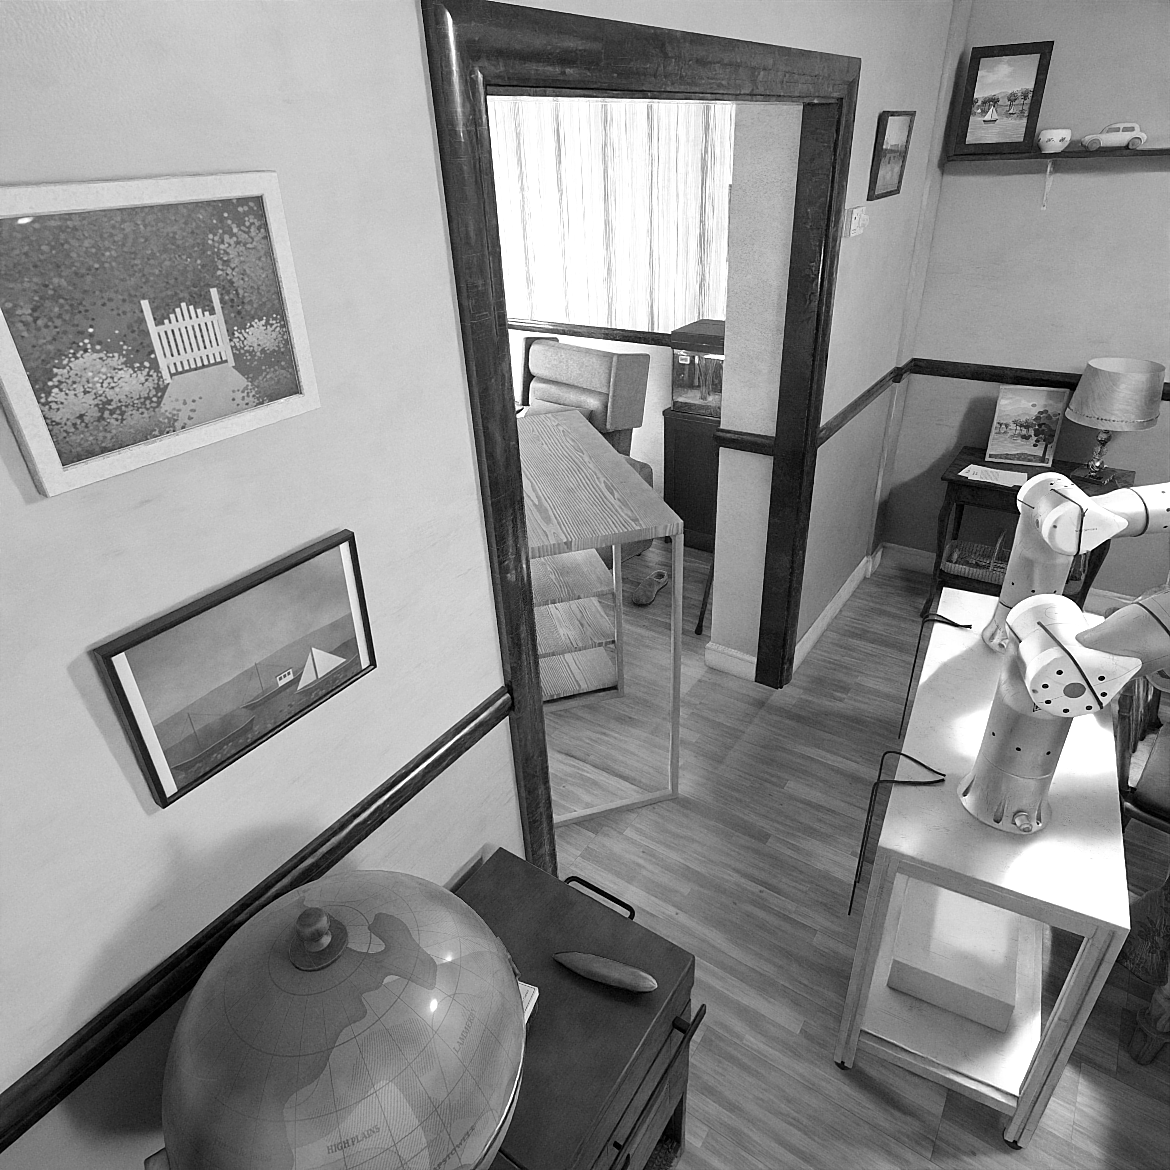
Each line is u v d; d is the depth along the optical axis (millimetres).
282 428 896
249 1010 769
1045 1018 1822
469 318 1073
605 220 3811
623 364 3516
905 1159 1585
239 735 939
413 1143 743
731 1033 1819
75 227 657
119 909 881
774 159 2136
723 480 2678
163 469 794
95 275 681
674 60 1313
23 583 714
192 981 979
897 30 2211
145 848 888
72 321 677
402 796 1219
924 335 3216
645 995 1205
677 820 2392
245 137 778
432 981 811
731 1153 1606
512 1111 869
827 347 2340
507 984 899
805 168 2090
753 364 2431
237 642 895
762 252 2264
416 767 1241
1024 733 1315
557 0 1085
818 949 1996
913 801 1475
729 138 3315
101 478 730
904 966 1695
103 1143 944
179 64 713
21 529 702
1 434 671
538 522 2015
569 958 1237
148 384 746
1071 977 1353
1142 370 2783
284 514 928
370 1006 770
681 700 2901
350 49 847
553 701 2928
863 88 2111
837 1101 1684
